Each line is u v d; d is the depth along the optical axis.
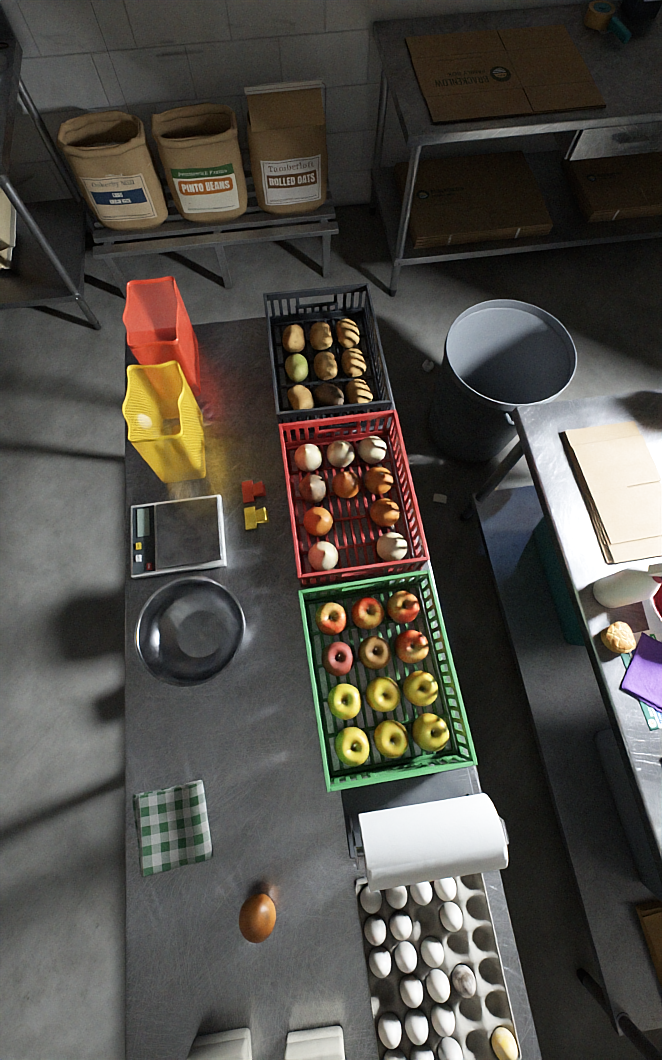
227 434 1.312
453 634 1.996
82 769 1.824
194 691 1.086
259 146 2.086
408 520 1.197
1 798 1.790
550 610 1.782
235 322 1.444
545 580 1.821
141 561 1.161
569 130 1.857
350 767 1.033
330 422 1.201
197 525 1.180
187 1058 0.829
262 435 1.311
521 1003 0.898
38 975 1.612
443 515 2.177
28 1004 1.586
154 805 1.002
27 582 2.071
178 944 0.928
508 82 1.888
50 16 1.906
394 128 2.480
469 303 2.596
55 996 1.593
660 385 2.416
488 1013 0.882
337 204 2.830
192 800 0.995
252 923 0.882
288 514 1.232
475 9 2.074
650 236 2.460
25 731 1.869
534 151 2.700
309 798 1.013
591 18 1.993
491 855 0.767
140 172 2.110
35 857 1.727
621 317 2.564
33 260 2.372
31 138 2.290
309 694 1.084
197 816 0.987
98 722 1.880
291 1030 0.884
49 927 1.657
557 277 2.659
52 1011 1.580
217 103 2.264
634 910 1.469
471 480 2.236
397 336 2.521
